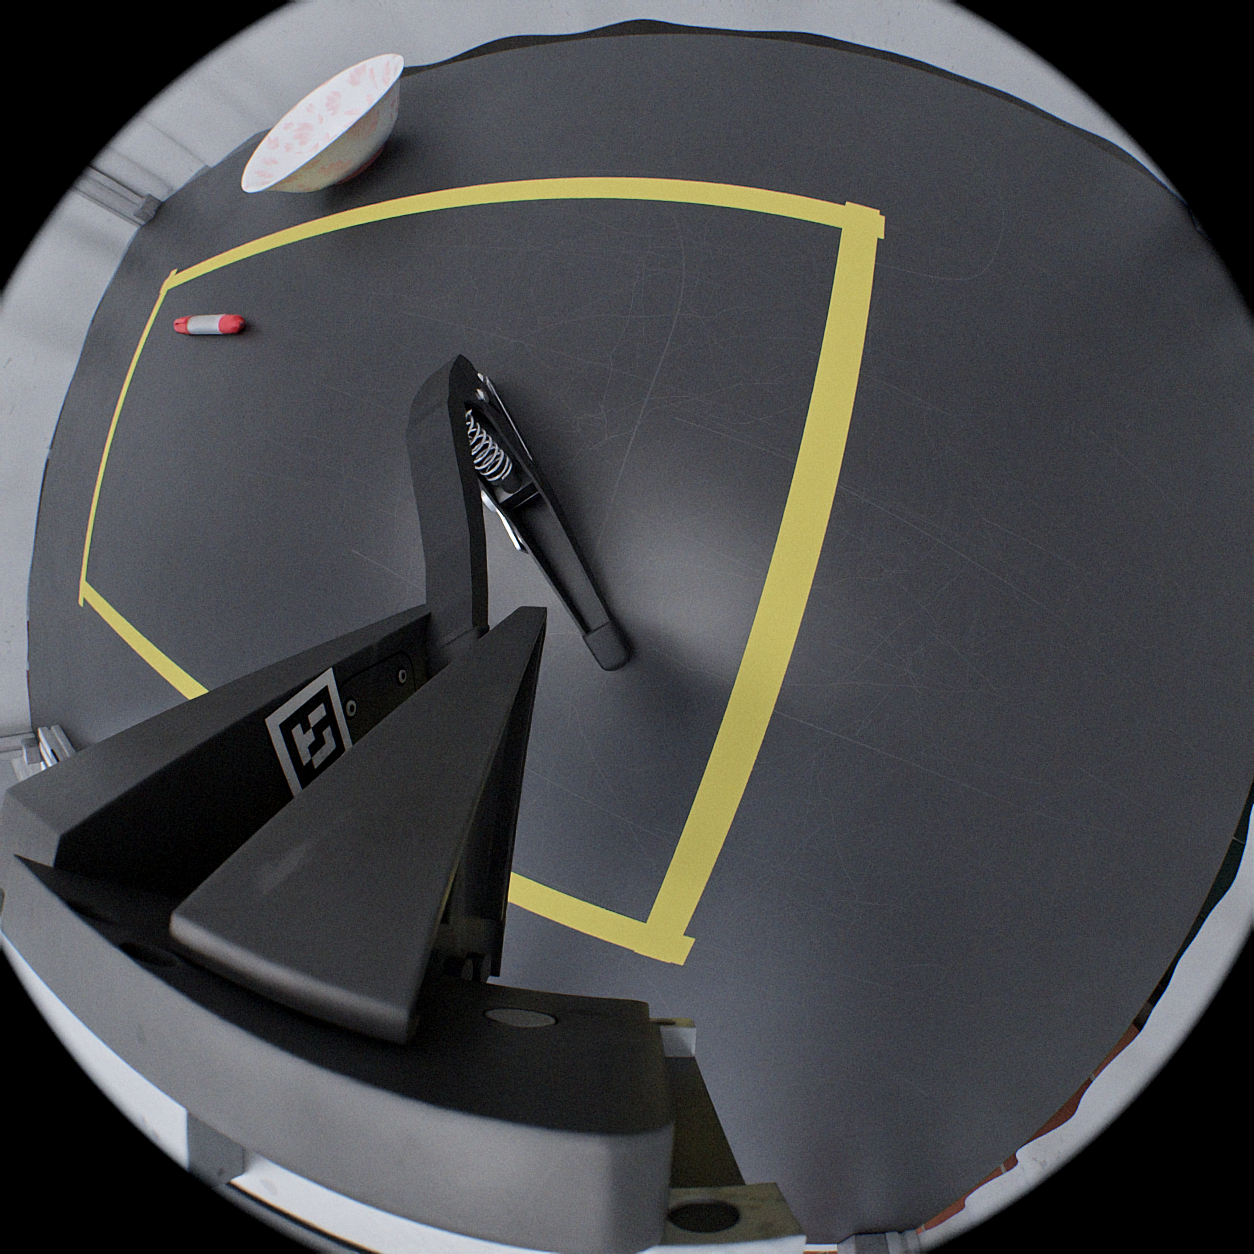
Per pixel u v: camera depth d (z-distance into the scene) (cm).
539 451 23.0
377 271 25.5
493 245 23.6
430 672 9.1
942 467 19.0
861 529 20.0
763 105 19.9
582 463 22.5
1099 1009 15.6
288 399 26.9
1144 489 16.1
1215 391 13.8
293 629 26.5
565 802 22.9
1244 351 12.2
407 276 24.9
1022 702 18.2
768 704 20.9
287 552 26.6
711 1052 21.3
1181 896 14.6
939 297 18.6
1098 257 15.6
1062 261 16.4
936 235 18.3
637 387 21.9
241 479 27.9
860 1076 19.4
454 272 24.1
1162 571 16.0
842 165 19.2
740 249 20.7
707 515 21.4
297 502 26.5
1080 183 15.0
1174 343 14.5
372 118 20.4
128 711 32.8
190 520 29.5
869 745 19.9
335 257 26.5
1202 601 15.1
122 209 33.2
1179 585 15.6
